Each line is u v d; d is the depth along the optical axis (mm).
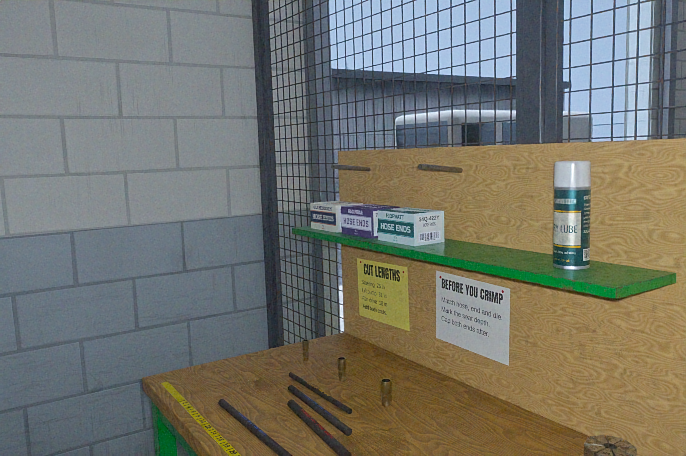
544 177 1308
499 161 1411
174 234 2383
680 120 4316
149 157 2306
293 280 2694
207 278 2474
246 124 2511
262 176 2534
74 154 2161
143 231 2316
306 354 1790
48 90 2098
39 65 2077
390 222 1551
